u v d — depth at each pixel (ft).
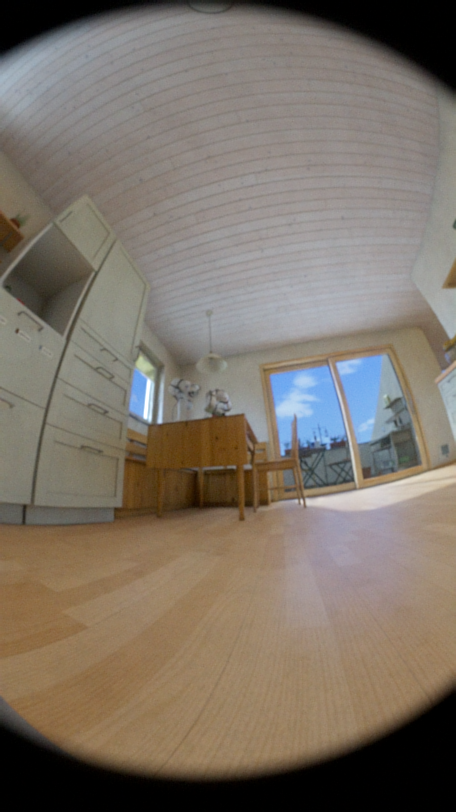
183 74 1.511
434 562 0.622
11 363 2.251
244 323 9.968
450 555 0.575
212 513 5.974
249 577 1.306
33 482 2.333
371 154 2.695
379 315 8.720
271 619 0.702
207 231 5.919
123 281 5.152
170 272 7.374
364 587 0.756
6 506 1.929
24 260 3.431
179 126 2.912
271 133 2.968
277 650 0.453
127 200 4.769
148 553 1.954
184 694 0.250
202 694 0.252
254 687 0.267
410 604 0.411
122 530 3.036
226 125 2.887
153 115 2.552
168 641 0.559
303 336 10.704
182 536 2.896
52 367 2.936
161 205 5.044
